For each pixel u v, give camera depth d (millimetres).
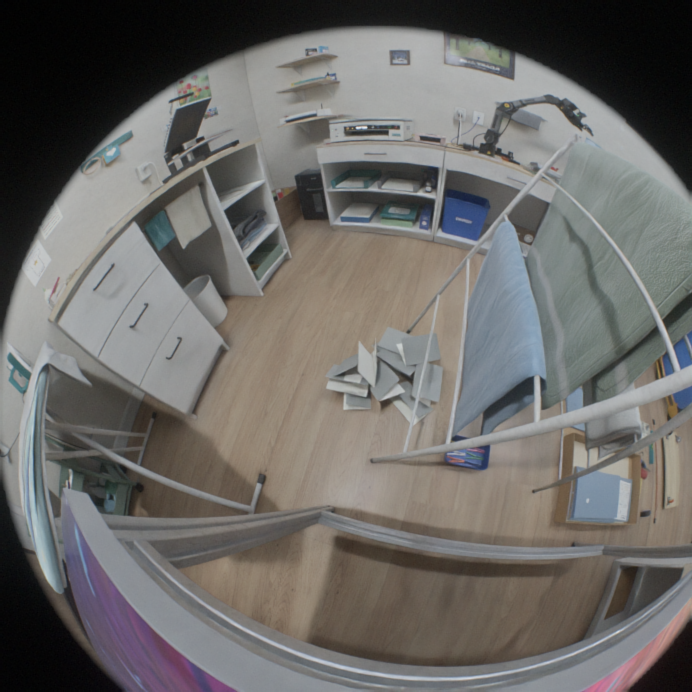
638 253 110
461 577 709
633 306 144
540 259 405
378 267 1271
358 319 1123
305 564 745
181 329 733
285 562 746
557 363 327
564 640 481
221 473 872
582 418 172
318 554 761
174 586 77
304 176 1157
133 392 942
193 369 865
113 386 781
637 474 713
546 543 721
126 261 357
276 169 1244
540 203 1021
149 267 466
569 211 236
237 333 1135
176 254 905
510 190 1046
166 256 872
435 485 844
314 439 920
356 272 1259
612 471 786
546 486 644
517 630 575
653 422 848
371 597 696
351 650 598
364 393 916
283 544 773
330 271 1273
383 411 953
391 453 893
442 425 925
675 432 801
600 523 645
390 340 998
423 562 741
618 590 467
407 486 847
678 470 657
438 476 856
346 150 810
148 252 429
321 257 1336
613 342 190
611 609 427
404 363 946
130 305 451
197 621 52
